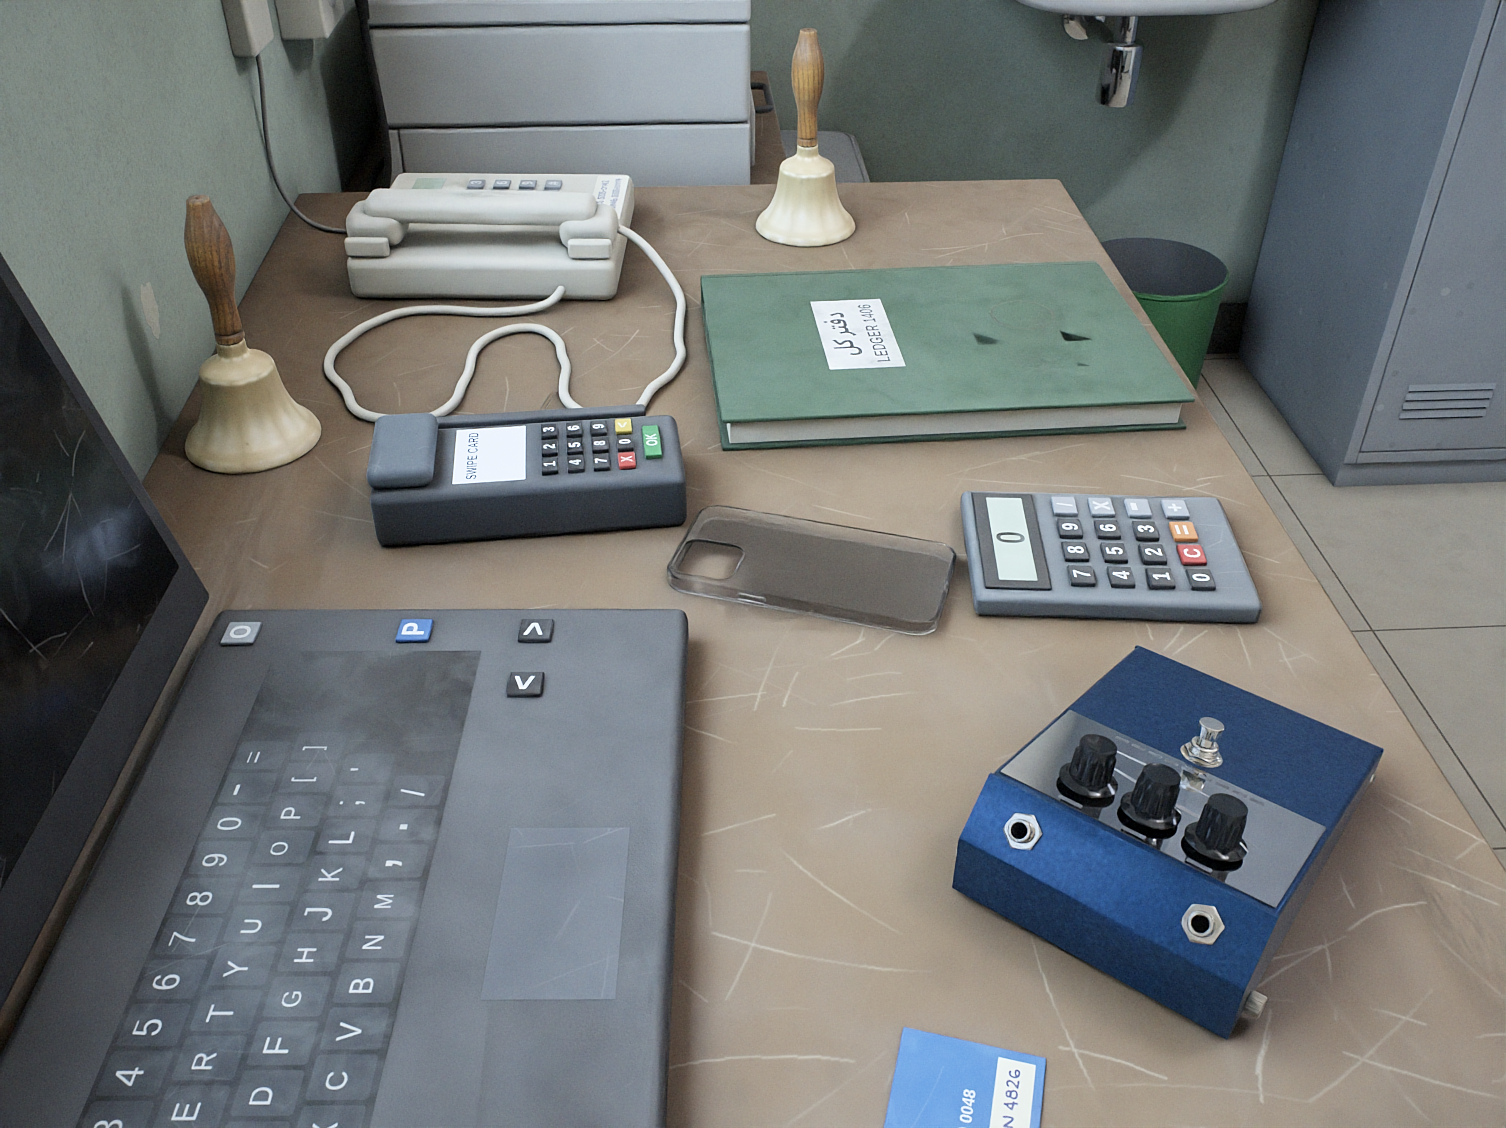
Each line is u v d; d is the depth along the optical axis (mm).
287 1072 484
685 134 1315
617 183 1130
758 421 846
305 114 1232
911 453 859
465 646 672
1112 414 876
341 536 784
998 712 668
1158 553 745
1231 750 599
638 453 790
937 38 2212
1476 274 1992
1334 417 2201
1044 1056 515
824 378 886
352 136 1412
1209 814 523
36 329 595
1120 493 823
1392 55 1990
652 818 582
